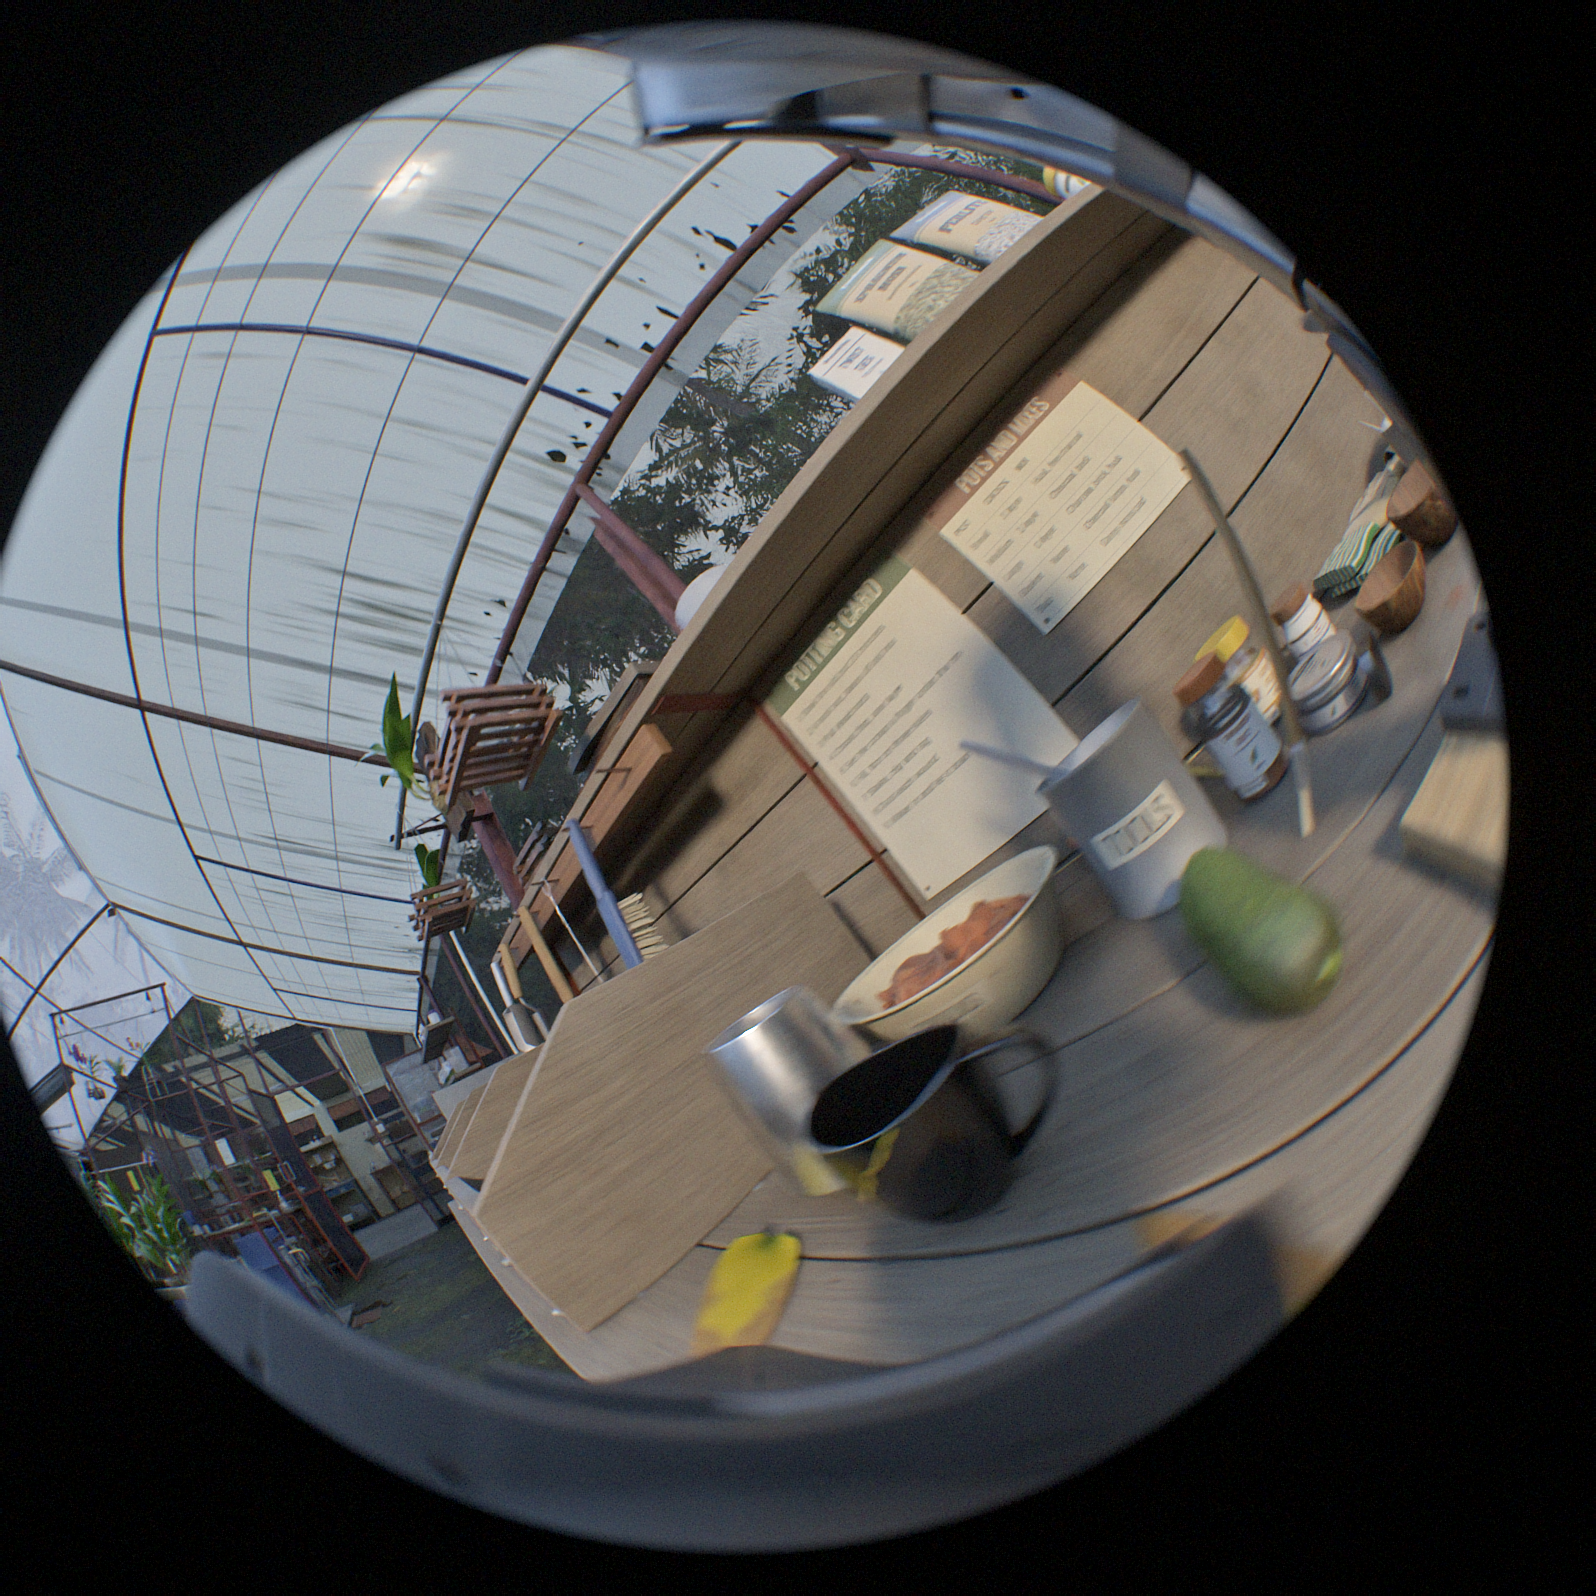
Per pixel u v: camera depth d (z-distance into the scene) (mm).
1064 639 440
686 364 811
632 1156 245
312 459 695
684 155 371
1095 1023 192
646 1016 323
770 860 733
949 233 279
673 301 731
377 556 996
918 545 518
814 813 674
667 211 290
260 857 1648
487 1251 314
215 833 1411
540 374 448
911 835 590
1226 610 309
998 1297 76
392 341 546
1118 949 235
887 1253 135
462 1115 588
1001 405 404
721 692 664
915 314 349
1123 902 249
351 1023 3834
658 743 588
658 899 904
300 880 1834
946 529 490
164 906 1578
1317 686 138
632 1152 247
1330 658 131
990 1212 123
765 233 567
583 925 1090
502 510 1053
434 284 494
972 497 460
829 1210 195
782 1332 108
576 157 316
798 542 476
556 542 1124
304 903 2031
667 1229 217
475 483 964
